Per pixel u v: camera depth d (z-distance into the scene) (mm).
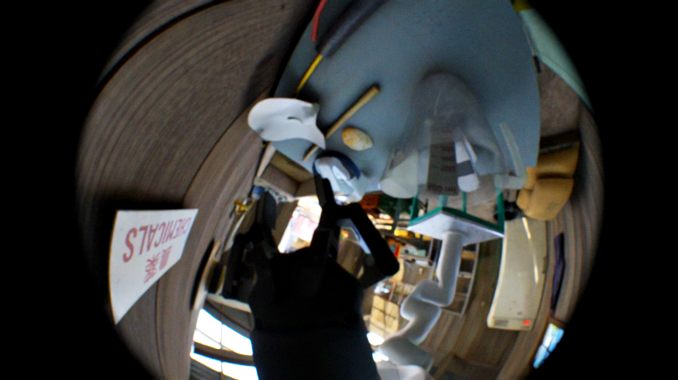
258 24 73
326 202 120
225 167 292
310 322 64
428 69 130
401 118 218
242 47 85
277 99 205
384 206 1870
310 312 69
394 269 76
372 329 2715
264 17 69
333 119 279
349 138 291
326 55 143
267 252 96
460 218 404
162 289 97
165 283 110
